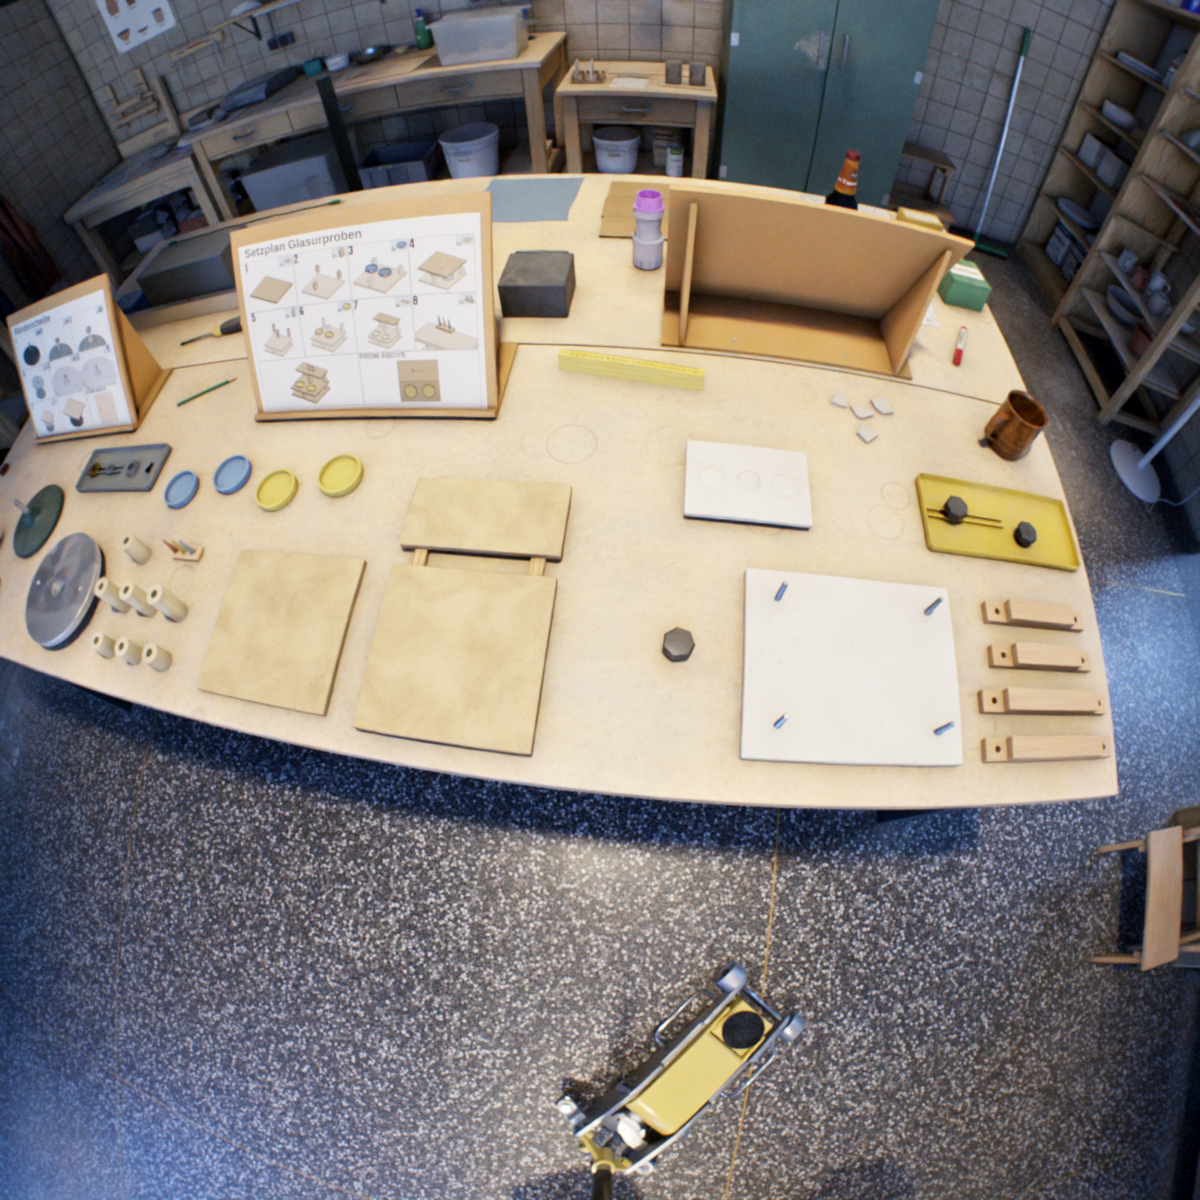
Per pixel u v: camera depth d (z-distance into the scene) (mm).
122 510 859
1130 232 1549
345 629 734
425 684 684
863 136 1811
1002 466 824
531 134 1956
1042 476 815
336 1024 1154
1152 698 1393
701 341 931
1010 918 1182
